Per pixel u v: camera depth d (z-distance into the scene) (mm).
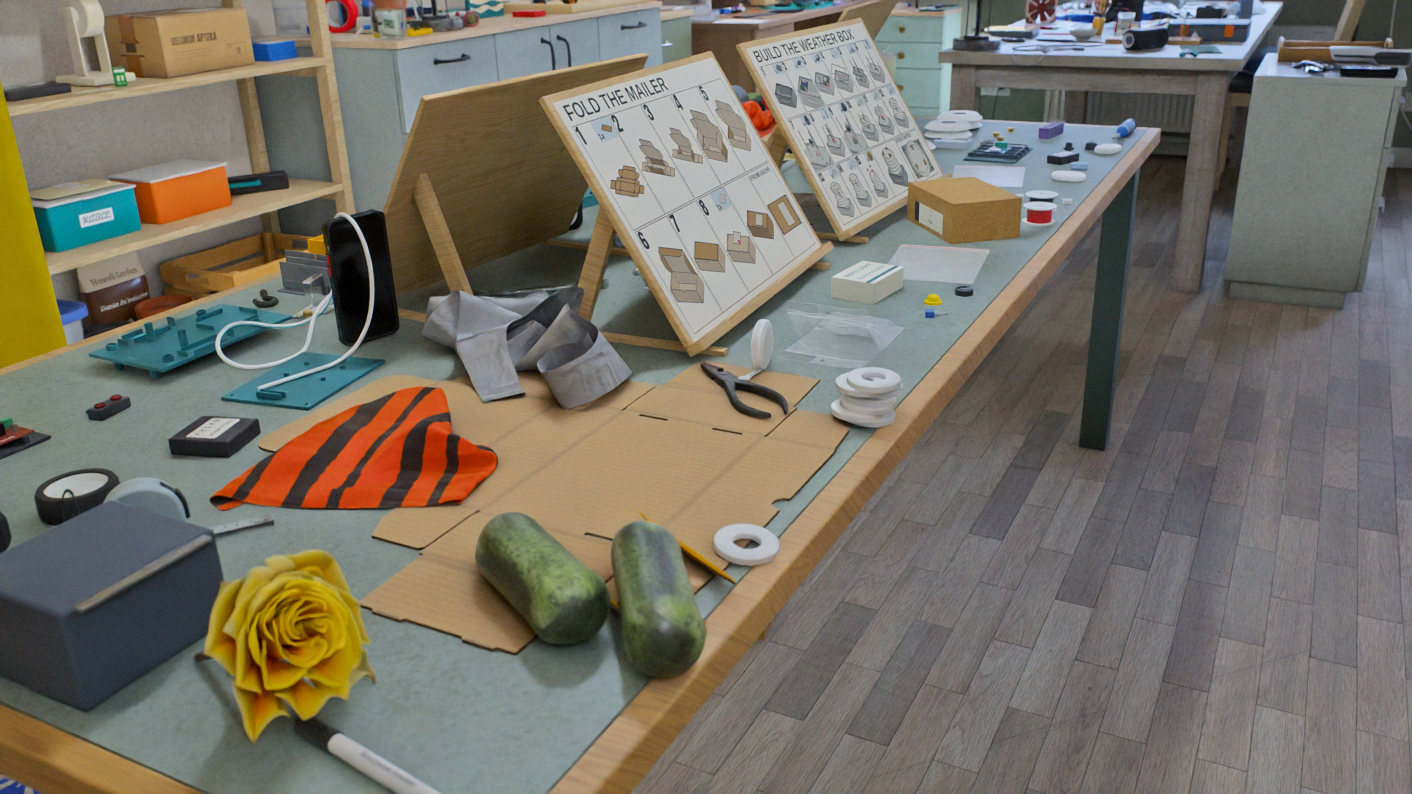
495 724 714
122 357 1299
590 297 1342
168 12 3013
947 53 3863
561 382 1147
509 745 696
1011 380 3149
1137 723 1820
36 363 1348
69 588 736
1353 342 3331
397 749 696
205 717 730
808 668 1980
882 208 1817
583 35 4025
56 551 781
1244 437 2769
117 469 1073
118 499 897
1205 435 2787
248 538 943
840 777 1728
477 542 853
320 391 1227
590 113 1295
